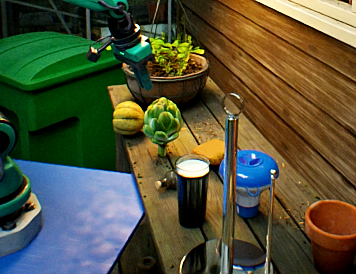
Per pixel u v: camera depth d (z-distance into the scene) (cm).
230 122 77.8
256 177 94.9
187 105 156.5
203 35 207.5
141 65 107.9
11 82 177.5
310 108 122.9
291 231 96.8
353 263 88.6
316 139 119.4
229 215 81.6
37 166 123.2
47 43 204.1
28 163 124.5
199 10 210.8
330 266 83.8
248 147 130.4
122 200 110.5
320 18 108.6
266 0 135.4
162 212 101.2
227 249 83.1
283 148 137.6
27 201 101.3
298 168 129.1
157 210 101.8
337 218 90.2
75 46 200.9
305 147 126.5
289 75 131.7
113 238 97.8
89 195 111.9
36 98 177.6
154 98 146.0
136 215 105.3
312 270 86.5
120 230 100.3
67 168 122.9
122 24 106.1
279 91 139.2
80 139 198.6
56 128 190.6
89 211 106.0
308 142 122.8
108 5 100.9
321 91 116.3
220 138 134.9
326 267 84.2
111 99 159.5
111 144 212.7
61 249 94.1
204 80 154.7
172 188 110.0
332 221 90.4
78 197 110.9
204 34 206.3
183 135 135.8
